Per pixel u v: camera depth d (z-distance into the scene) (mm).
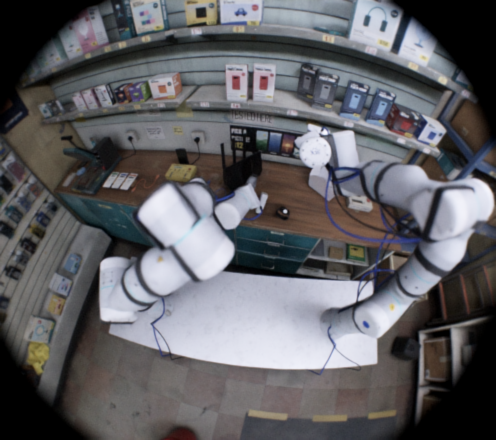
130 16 489
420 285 358
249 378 1234
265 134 1159
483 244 993
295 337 782
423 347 1146
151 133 1293
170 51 773
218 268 346
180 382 1199
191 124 1189
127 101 846
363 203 1077
